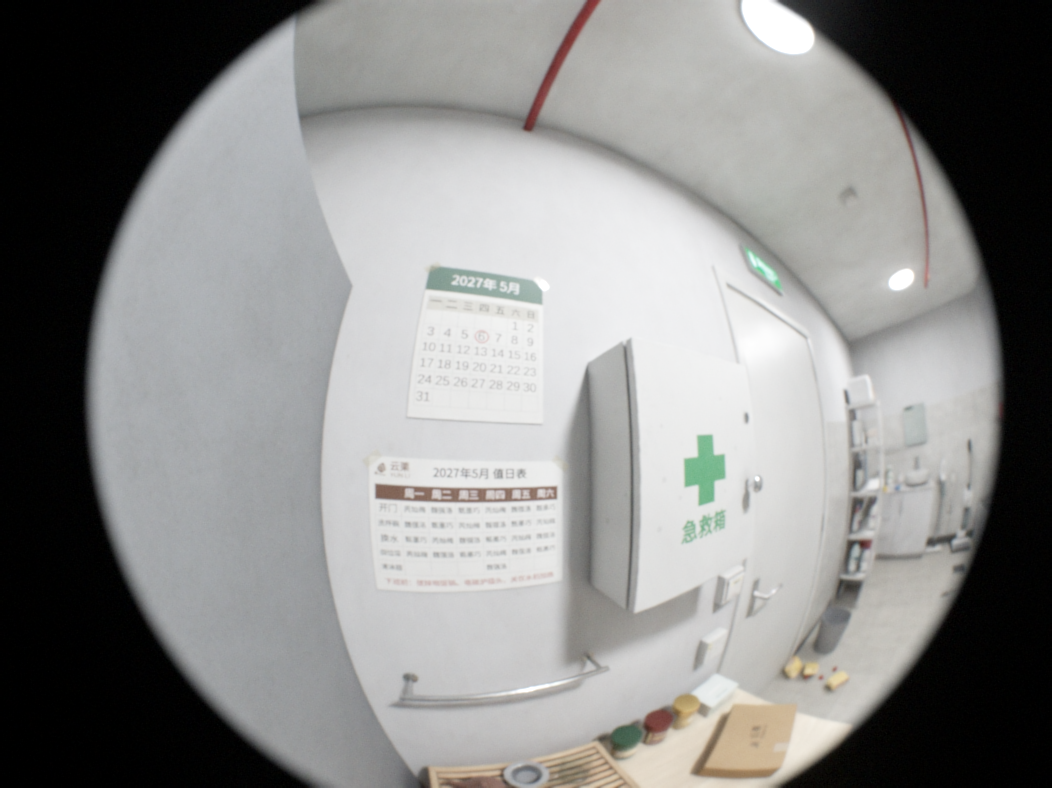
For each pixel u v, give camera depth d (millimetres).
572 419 457
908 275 591
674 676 413
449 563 341
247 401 146
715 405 408
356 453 331
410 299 402
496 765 189
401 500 339
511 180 534
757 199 797
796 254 1050
